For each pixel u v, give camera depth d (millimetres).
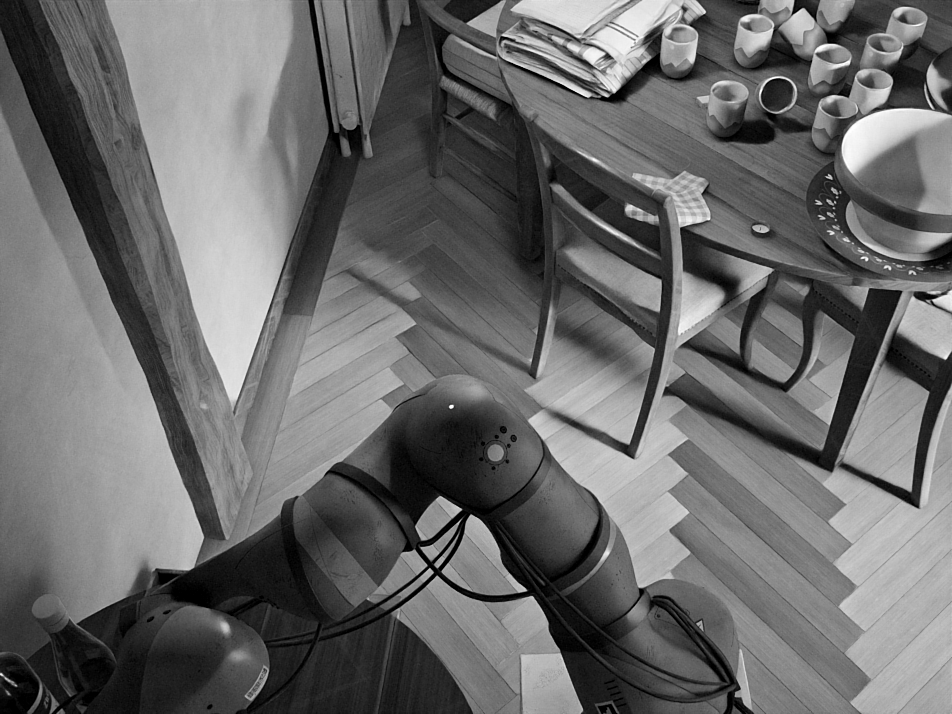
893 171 2254
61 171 1760
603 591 1263
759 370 2930
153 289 1985
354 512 1167
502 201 3418
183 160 2294
